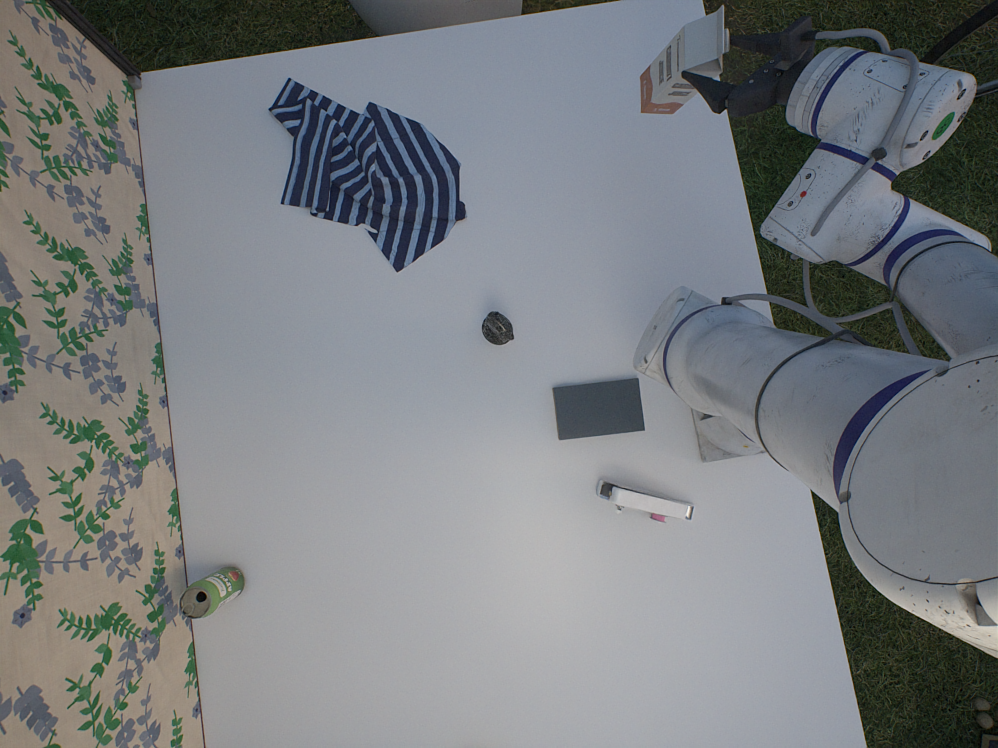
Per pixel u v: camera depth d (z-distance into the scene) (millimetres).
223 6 1987
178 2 1987
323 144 995
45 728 634
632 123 1032
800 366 357
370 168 979
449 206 1000
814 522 961
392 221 1007
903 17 1988
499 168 1021
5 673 598
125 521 819
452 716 924
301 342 986
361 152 997
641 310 997
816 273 1883
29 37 789
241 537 951
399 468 965
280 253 1002
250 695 925
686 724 926
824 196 584
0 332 662
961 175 1932
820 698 932
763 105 663
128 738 755
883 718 1761
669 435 974
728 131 1032
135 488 853
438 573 947
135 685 784
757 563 954
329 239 1005
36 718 625
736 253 1009
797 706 930
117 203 926
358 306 993
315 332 988
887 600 1787
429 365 983
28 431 678
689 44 739
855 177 556
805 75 598
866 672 1774
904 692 1765
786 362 379
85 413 776
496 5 1723
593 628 940
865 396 273
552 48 1046
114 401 838
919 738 1755
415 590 944
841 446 272
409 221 1003
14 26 764
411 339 988
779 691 933
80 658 698
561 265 1004
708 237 1011
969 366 197
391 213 989
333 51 1042
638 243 1009
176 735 852
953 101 508
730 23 1996
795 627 943
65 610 688
